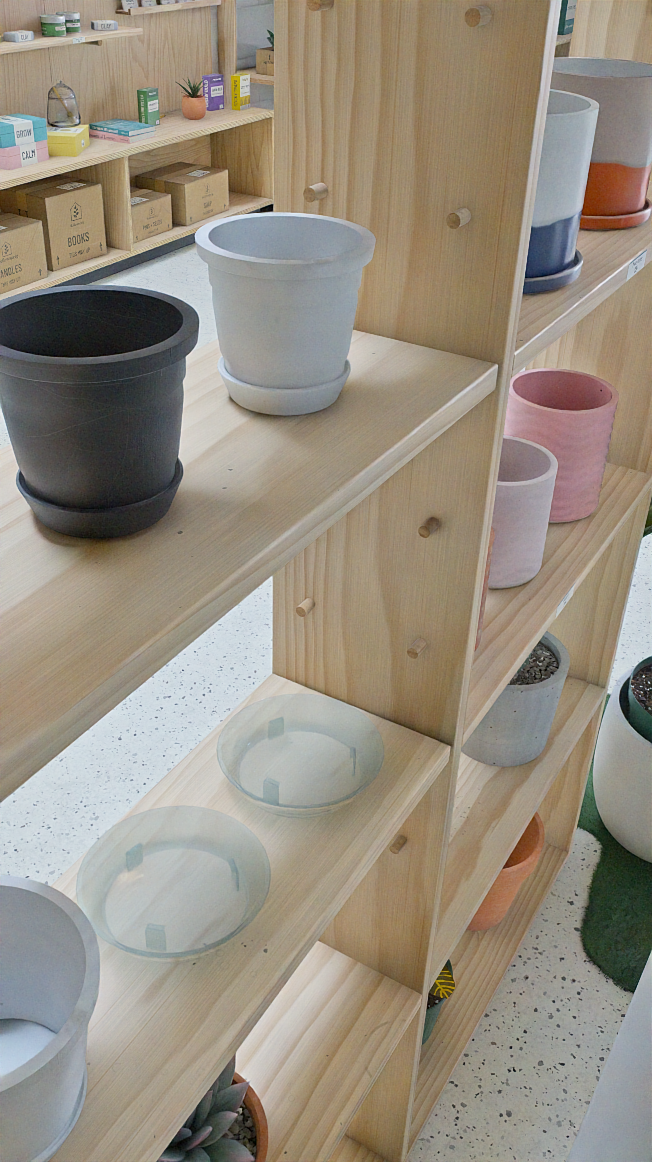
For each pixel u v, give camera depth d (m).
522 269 0.698
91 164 3.773
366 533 0.855
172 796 0.851
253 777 0.872
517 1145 1.336
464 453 0.772
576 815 1.673
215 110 4.576
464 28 0.635
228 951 0.731
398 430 0.629
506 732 1.347
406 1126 1.245
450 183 0.684
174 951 0.729
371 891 1.067
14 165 3.586
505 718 1.333
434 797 0.956
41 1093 0.551
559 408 1.275
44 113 3.944
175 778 0.868
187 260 4.315
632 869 1.710
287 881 0.783
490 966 1.532
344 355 0.636
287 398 0.626
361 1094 1.010
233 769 0.879
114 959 0.723
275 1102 1.001
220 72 4.753
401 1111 1.228
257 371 0.620
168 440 0.503
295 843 0.814
